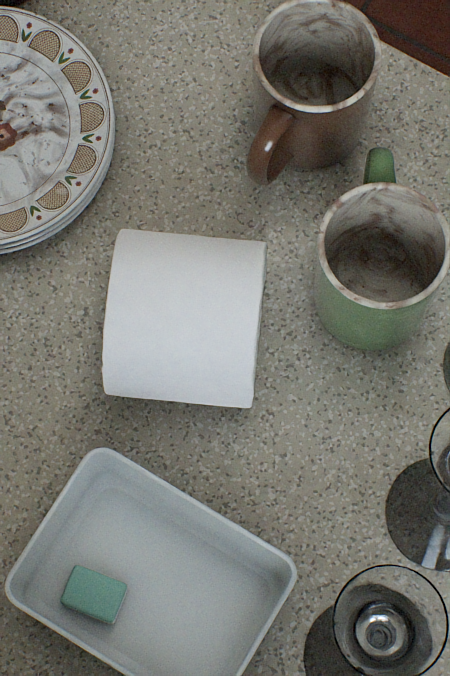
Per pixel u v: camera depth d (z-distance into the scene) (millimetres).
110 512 970
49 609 951
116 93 1062
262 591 954
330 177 1042
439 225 932
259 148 960
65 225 1013
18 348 1007
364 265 1014
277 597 950
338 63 1040
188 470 982
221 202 1037
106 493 973
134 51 1071
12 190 1016
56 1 1084
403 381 999
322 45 1027
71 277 1021
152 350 913
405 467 982
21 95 1037
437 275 919
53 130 1029
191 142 1050
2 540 969
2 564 964
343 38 1007
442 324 1010
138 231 949
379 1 2096
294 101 1050
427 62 2068
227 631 947
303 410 993
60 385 999
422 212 945
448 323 1010
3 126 1030
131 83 1064
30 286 1020
